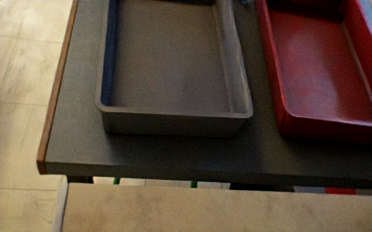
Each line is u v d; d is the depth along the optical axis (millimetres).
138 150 550
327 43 796
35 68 1581
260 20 764
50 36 1705
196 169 551
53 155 517
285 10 835
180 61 672
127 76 625
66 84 592
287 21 812
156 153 553
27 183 1285
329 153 623
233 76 641
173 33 712
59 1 1854
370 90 728
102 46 572
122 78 620
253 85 679
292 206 501
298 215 495
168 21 729
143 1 749
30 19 1741
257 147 599
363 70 757
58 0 1857
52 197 1275
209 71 673
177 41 701
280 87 601
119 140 553
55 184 1304
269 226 477
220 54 705
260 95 668
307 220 494
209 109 621
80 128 551
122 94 601
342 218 507
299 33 796
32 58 1609
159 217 454
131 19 710
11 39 1646
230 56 665
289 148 611
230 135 590
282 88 601
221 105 631
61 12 1812
